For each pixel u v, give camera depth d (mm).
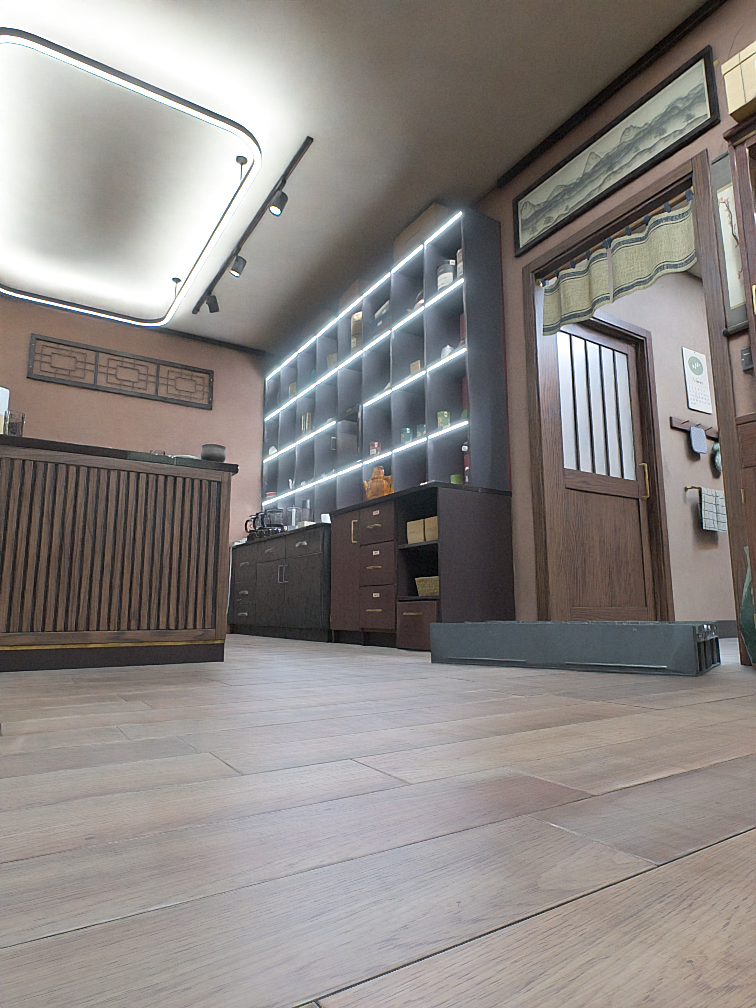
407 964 358
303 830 575
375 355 4323
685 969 348
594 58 2781
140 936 387
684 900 432
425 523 3182
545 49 2736
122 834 565
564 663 2076
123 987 334
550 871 482
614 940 380
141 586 2343
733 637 4191
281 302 5003
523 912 416
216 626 2466
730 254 2362
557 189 3181
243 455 5703
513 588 3205
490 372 3338
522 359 3314
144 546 2362
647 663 1917
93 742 961
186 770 792
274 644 3718
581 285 3071
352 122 3149
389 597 3288
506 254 3496
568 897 438
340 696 1470
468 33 2658
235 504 5593
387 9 2549
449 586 2974
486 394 3297
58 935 388
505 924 402
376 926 399
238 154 3367
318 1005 322
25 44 2451
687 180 2564
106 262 4407
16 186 3604
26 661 2102
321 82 2906
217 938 385
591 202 2959
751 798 662
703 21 2548
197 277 4618
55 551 2190
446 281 3590
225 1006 318
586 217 3010
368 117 3117
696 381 4381
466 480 3563
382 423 4273
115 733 1032
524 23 2612
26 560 2145
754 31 2357
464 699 1411
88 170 3479
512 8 2546
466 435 3500
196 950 371
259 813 625
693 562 4049
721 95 2454
